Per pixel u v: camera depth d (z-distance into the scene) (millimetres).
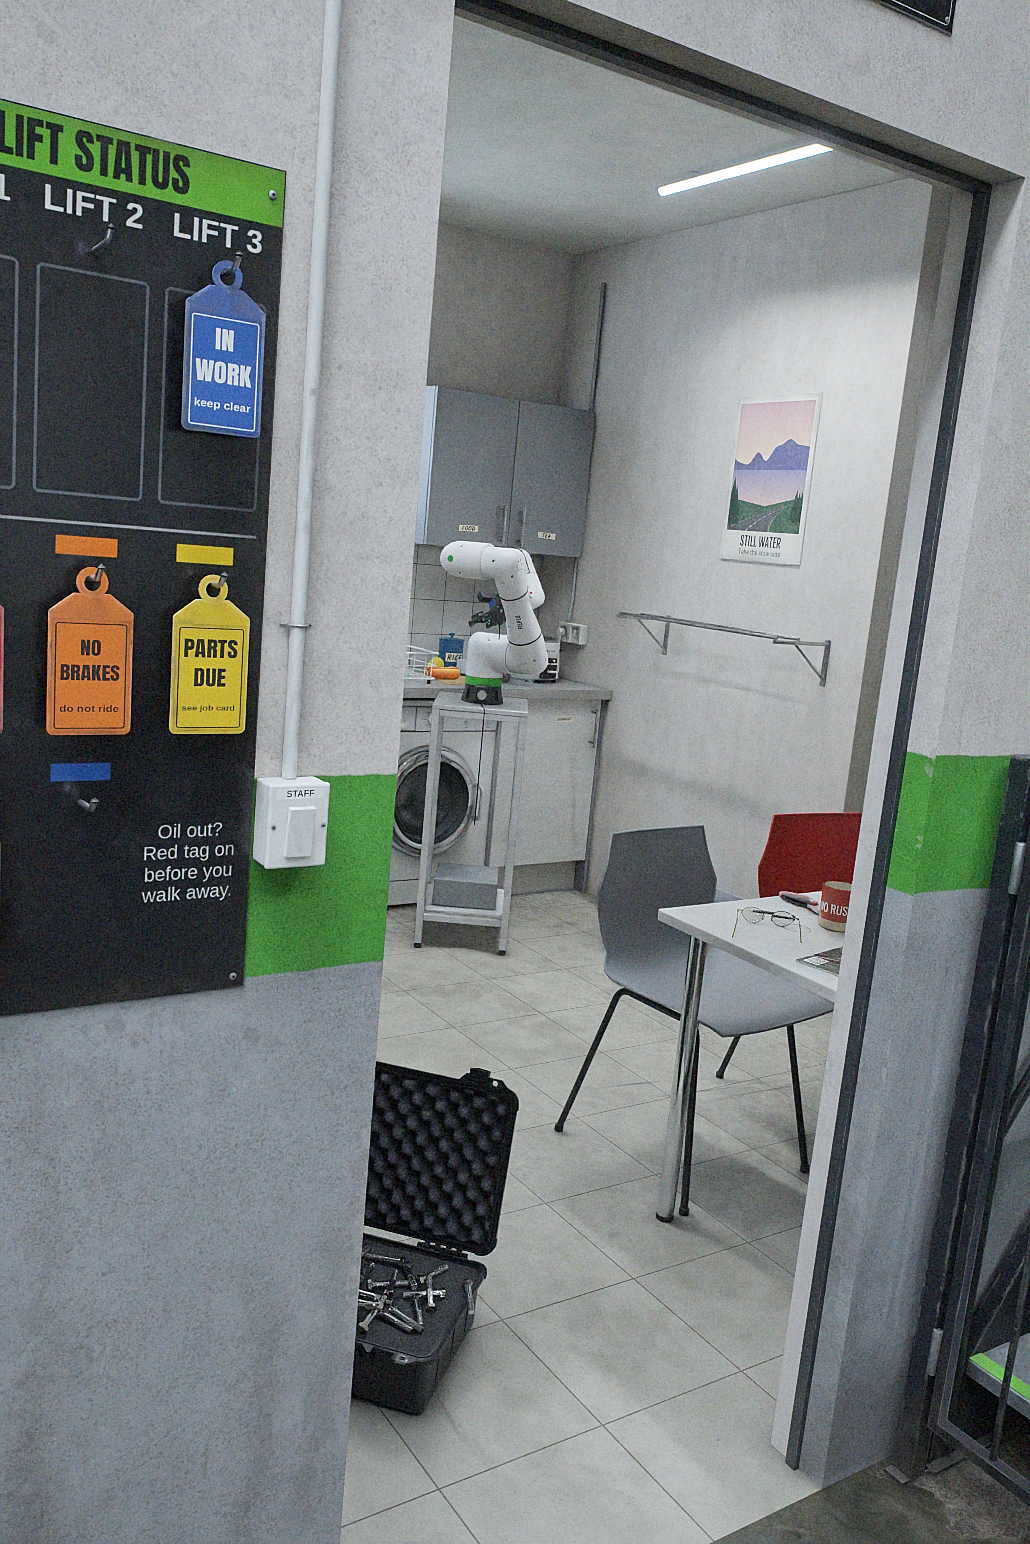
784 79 1456
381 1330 2205
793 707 4487
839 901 2717
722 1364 2391
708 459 4822
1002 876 1942
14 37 1026
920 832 1886
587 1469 2087
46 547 1118
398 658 1337
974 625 1846
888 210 4077
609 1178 3056
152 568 1173
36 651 1131
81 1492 1336
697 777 4925
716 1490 2067
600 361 5369
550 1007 4144
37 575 1118
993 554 1837
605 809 5426
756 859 4664
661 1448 2152
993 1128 1989
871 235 4137
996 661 1892
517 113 3750
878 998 1962
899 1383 2154
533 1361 2349
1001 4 1619
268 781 1262
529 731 5203
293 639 1253
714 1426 2218
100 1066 1249
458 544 4268
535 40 1398
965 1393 2183
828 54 1484
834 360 4284
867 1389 2105
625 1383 2311
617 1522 1979
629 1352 2401
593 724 5379
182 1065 1298
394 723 1351
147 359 1132
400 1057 3643
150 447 1149
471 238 5243
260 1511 1470
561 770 5336
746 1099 3576
